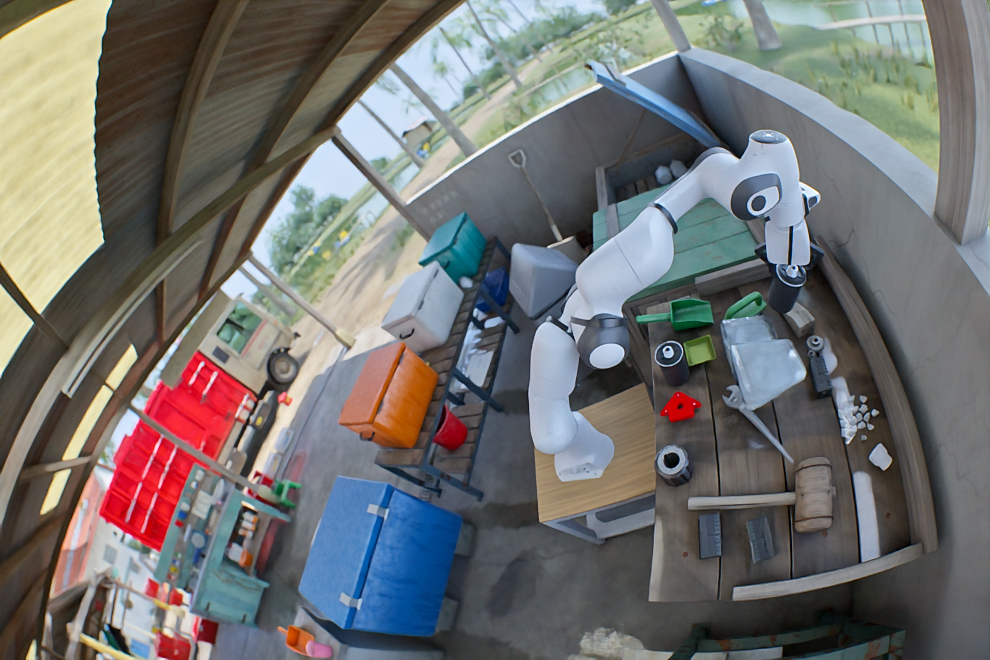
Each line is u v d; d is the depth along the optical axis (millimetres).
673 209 574
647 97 1263
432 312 2164
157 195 1047
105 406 1956
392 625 1164
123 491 2843
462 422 2178
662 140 1921
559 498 1071
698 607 937
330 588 1169
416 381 1862
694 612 932
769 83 731
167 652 2101
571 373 743
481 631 1378
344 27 1146
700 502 633
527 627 1282
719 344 870
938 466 243
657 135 2009
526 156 2396
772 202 426
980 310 136
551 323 719
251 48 796
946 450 224
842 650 216
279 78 1201
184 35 444
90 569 3196
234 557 2666
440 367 2097
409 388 1811
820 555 394
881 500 349
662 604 1036
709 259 1085
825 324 659
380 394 1650
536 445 835
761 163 404
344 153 2596
